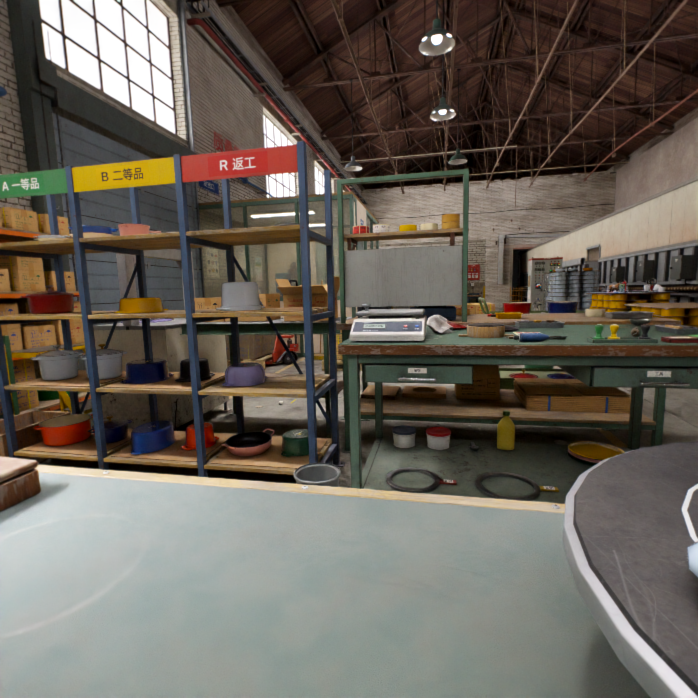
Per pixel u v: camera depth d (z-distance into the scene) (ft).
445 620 0.850
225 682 0.727
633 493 0.743
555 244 53.189
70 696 0.708
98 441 7.728
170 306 20.426
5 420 8.117
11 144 13.070
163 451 7.999
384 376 5.304
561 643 0.788
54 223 9.059
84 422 8.663
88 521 1.262
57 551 1.116
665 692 0.402
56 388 7.766
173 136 21.039
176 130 22.117
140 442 7.908
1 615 0.895
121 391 7.479
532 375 12.283
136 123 17.518
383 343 5.290
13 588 0.977
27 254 8.475
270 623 0.854
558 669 0.735
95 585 0.980
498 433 7.134
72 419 9.173
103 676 0.744
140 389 7.410
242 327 9.892
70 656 0.788
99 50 17.074
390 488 5.850
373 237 8.648
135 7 19.198
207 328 10.085
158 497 1.401
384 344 5.210
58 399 12.960
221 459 7.537
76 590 0.965
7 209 11.313
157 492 1.437
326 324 9.456
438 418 8.690
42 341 12.157
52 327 12.471
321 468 6.142
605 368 4.759
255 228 6.542
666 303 19.343
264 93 29.957
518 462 6.605
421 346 5.115
